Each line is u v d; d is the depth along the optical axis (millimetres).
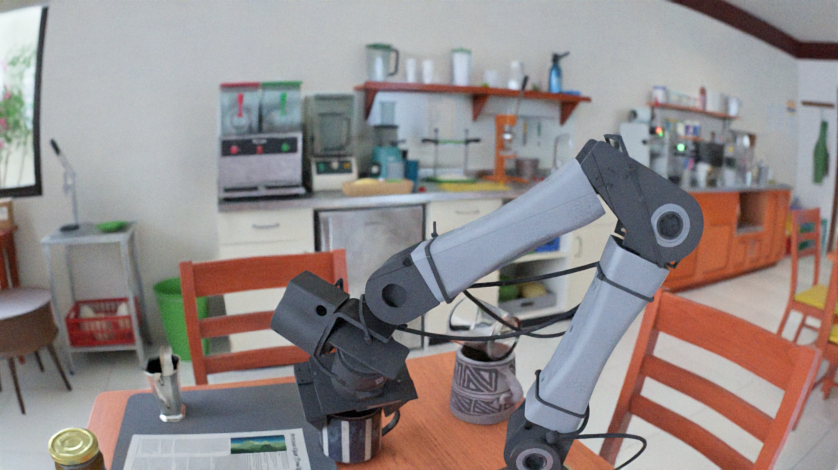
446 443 705
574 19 3361
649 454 1723
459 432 734
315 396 569
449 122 3118
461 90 2862
